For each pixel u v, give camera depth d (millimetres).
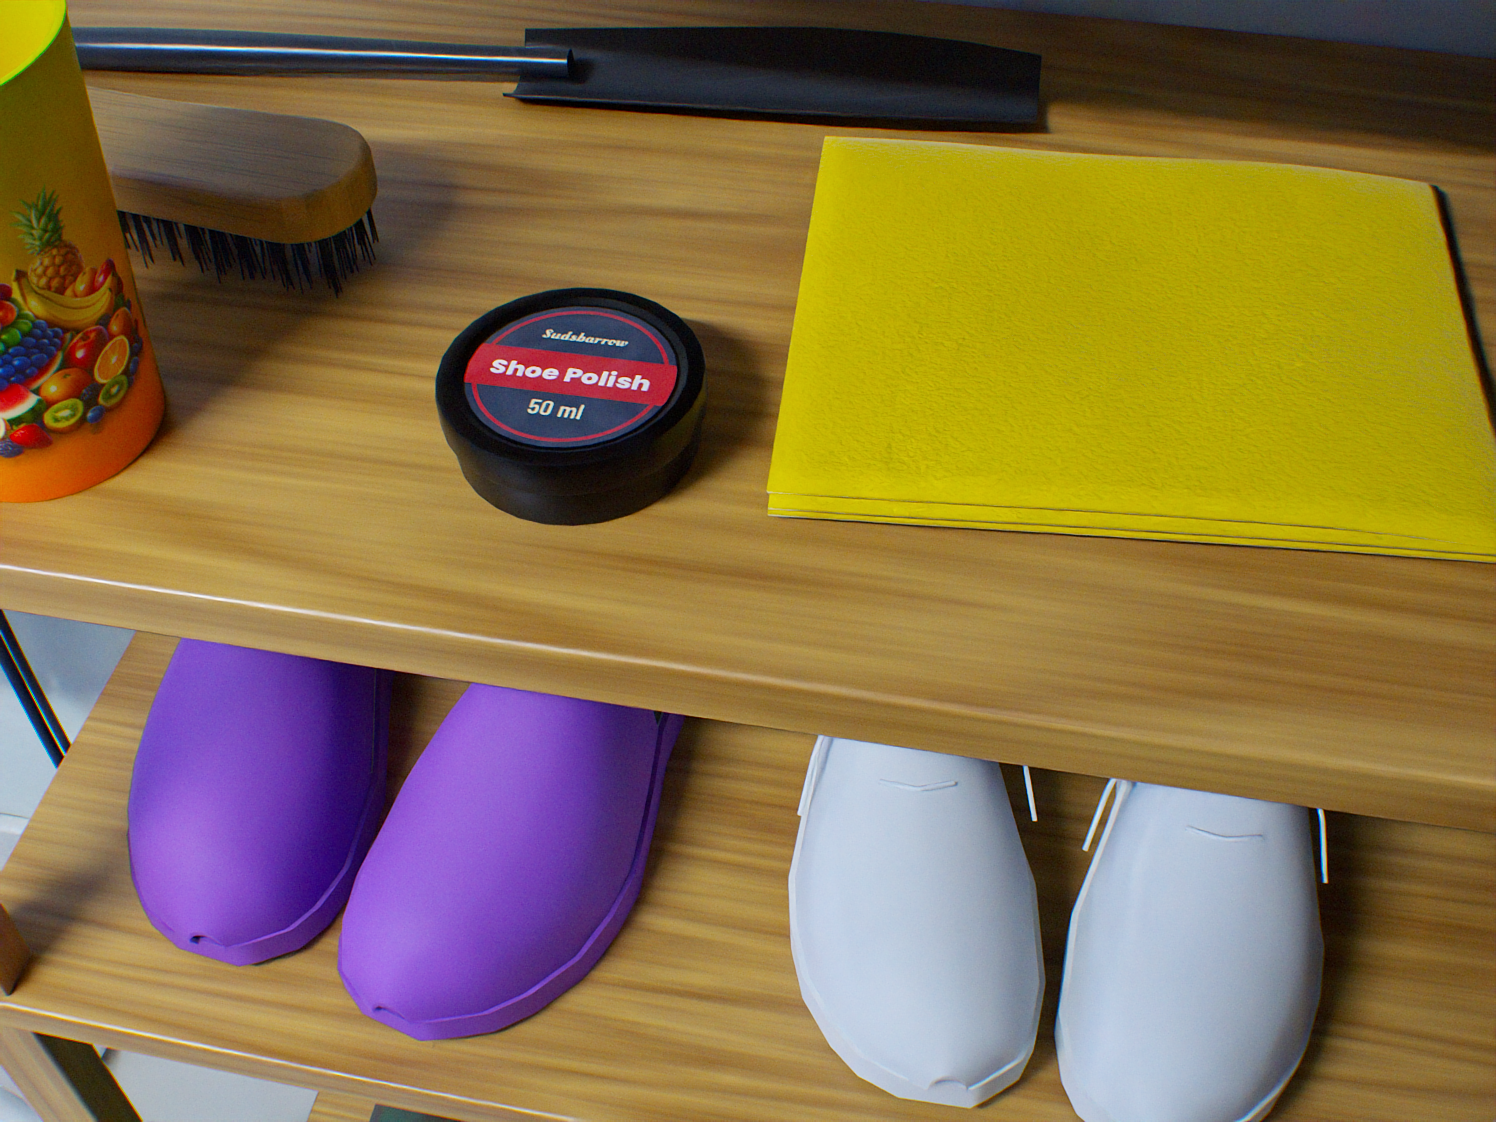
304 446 493
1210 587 449
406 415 500
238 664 705
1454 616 440
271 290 541
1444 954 687
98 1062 769
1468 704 421
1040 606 446
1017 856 674
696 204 565
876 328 505
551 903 665
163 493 482
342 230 521
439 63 606
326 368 515
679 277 539
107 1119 784
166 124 534
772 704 438
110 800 755
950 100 594
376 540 468
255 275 546
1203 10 630
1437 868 714
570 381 472
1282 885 642
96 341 457
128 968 699
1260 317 507
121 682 800
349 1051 673
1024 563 456
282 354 520
